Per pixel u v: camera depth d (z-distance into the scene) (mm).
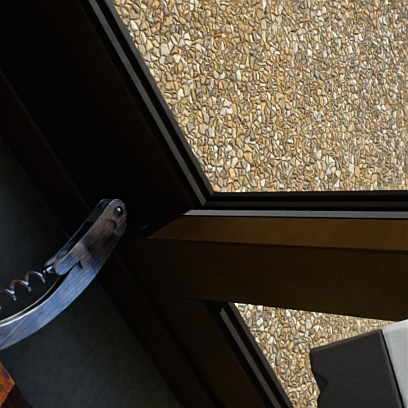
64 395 474
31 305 418
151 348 514
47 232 466
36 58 447
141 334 509
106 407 498
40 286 462
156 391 530
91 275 437
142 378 521
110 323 501
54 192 452
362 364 92
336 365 94
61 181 439
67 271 433
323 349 97
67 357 476
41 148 428
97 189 478
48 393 466
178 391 535
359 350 94
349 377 91
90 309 490
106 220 441
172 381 530
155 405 529
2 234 444
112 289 491
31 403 457
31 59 444
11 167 449
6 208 446
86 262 432
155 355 518
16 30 437
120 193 492
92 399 490
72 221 462
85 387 486
